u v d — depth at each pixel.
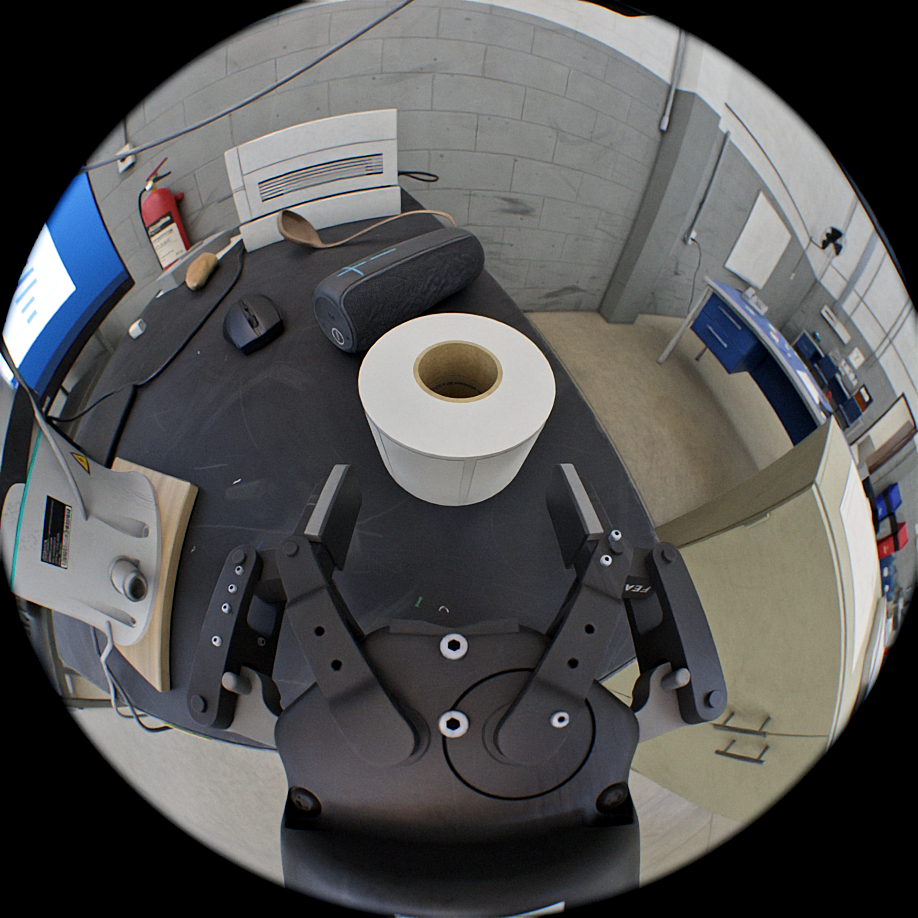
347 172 0.343
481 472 0.128
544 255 1.338
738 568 0.254
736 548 0.261
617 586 0.062
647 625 0.067
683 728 0.278
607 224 1.177
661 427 1.320
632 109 0.463
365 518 0.160
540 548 0.158
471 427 0.120
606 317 1.767
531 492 0.176
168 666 0.078
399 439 0.114
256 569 0.064
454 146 0.711
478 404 0.126
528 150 0.761
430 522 0.162
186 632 0.100
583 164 0.828
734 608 0.250
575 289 1.612
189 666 0.087
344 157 0.310
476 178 0.873
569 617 0.052
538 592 0.145
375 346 0.142
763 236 1.072
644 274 1.398
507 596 0.143
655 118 0.472
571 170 0.863
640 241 1.196
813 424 0.795
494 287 0.299
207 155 0.310
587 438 0.200
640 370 1.541
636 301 1.619
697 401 1.477
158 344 0.244
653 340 1.759
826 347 1.850
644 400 1.407
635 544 0.160
